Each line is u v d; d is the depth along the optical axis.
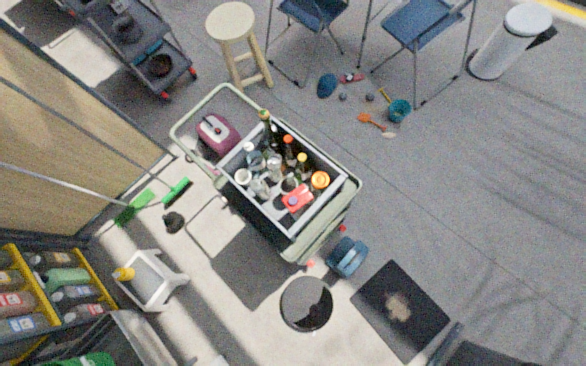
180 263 1.952
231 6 1.881
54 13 3.053
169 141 2.312
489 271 1.685
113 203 2.037
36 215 1.654
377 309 1.688
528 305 1.605
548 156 1.868
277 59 2.453
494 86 2.090
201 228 2.019
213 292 1.856
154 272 1.720
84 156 1.622
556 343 1.536
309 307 1.677
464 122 2.026
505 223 1.763
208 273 1.903
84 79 2.679
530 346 1.544
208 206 2.069
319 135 2.146
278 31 2.563
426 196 1.884
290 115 2.241
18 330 1.272
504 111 2.014
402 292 1.702
